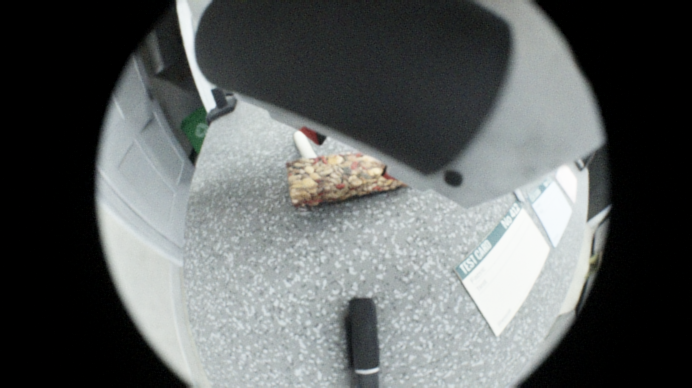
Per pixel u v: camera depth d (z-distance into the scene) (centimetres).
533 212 14.0
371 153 6.1
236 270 11.6
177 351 31.9
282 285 11.3
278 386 6.0
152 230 59.0
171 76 95.5
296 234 13.9
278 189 16.7
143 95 50.7
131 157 45.3
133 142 46.8
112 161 27.1
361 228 14.2
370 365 6.7
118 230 31.0
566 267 8.5
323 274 12.0
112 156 27.0
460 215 14.6
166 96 93.1
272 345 8.3
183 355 33.7
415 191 16.3
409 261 12.4
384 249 13.1
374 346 7.7
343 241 13.6
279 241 13.5
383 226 14.3
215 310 9.1
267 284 11.2
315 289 11.3
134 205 44.4
